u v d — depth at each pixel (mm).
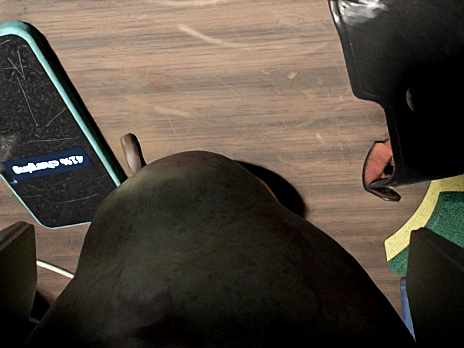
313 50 313
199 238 92
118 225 99
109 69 327
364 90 283
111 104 346
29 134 352
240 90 335
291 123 351
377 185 333
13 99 332
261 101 340
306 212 410
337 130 354
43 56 313
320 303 85
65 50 319
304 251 93
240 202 99
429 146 307
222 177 103
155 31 309
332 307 86
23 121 344
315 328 81
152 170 104
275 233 93
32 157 365
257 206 100
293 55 316
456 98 333
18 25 302
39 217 409
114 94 340
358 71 275
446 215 364
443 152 310
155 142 367
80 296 91
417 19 254
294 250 92
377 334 86
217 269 86
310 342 80
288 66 321
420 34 259
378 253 441
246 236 92
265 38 309
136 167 115
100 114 352
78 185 383
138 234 96
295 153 369
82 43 316
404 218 410
